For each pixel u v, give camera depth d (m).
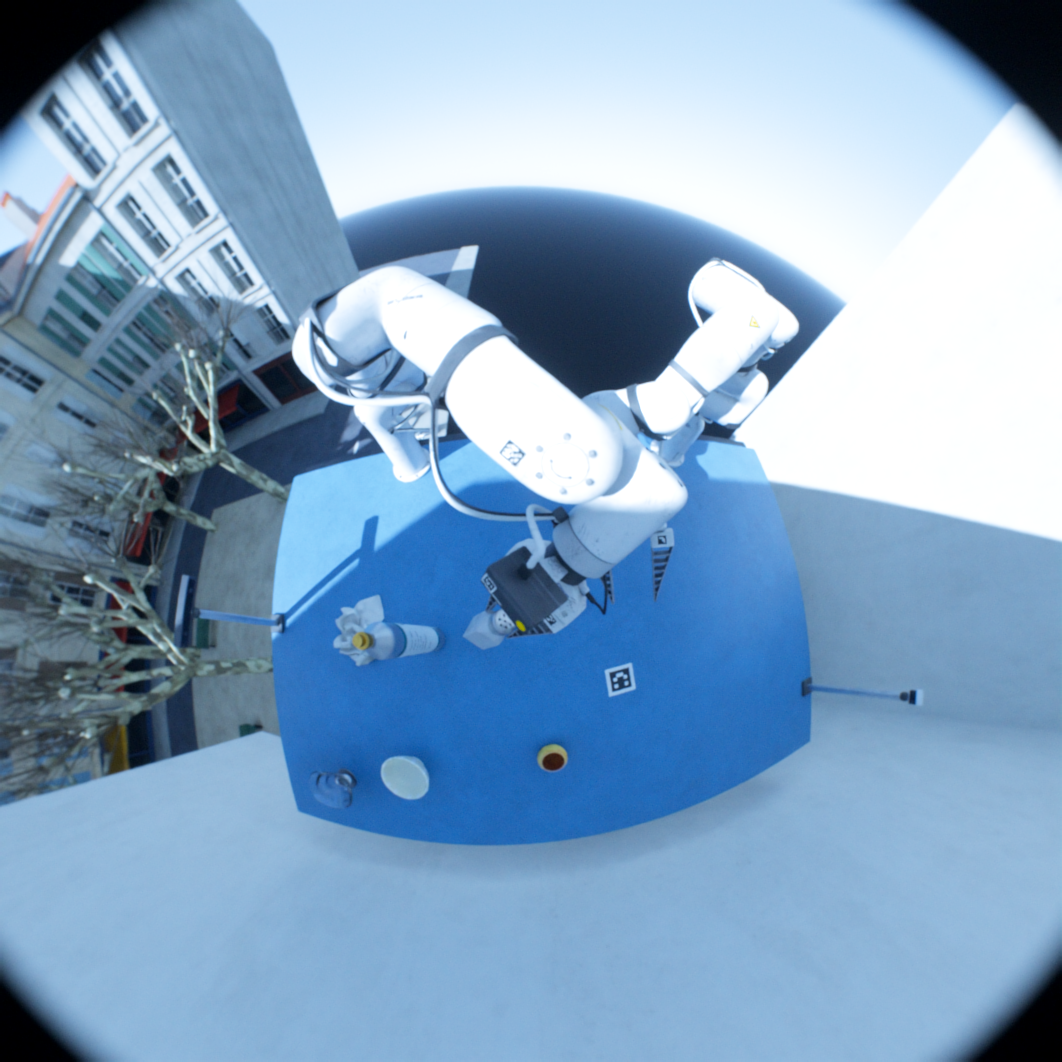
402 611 0.655
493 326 0.151
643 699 0.601
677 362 0.317
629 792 0.523
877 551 0.668
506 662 0.628
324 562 0.685
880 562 0.651
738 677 0.606
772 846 0.305
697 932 0.171
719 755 0.540
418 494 0.744
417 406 0.567
